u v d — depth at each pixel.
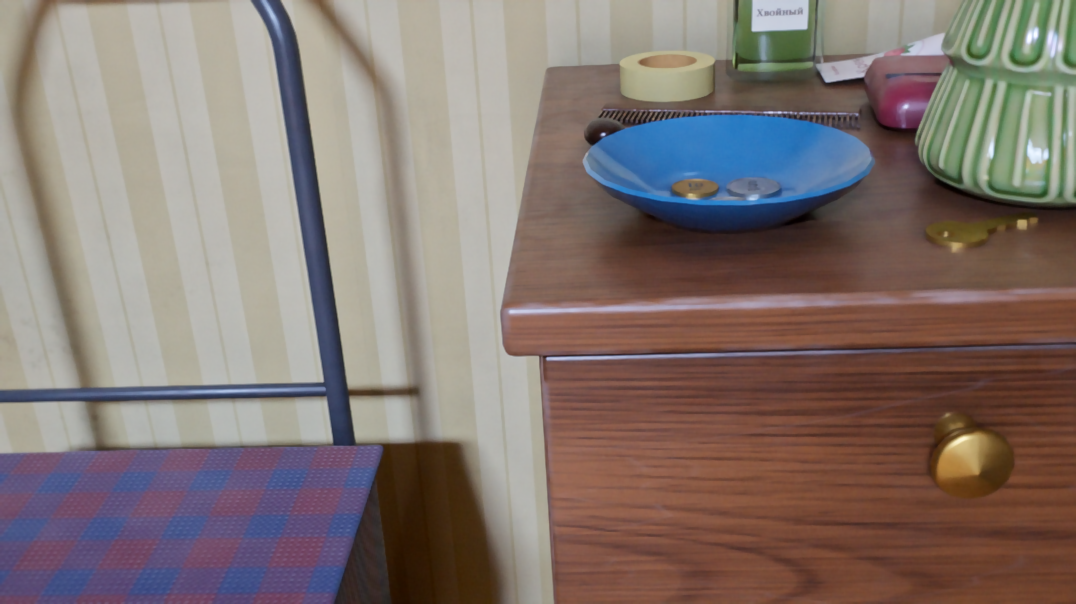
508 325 0.438
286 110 0.671
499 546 0.993
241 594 0.619
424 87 0.824
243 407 0.946
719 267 0.457
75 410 0.955
